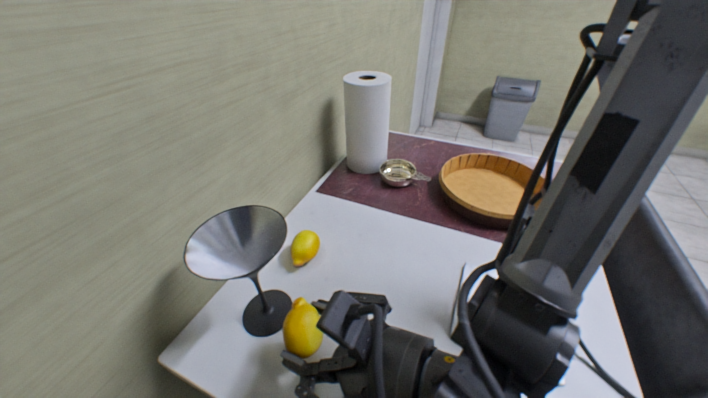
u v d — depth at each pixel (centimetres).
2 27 20.9
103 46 26.6
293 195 64.7
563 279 19.1
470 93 252.5
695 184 187.4
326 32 61.3
